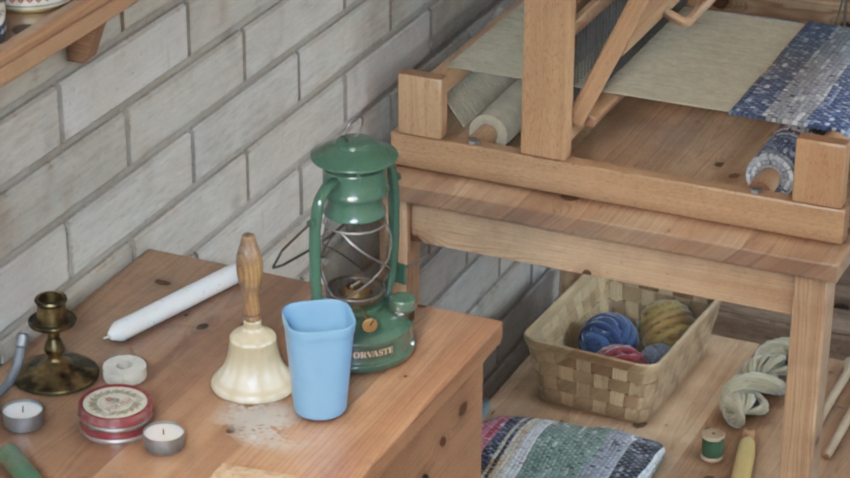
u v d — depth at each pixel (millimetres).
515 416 3437
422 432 2313
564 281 3767
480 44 3125
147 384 2321
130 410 2225
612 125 3162
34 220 2376
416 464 2315
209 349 2382
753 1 4530
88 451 2211
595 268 2961
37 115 2344
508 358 3718
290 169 2897
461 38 3294
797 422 2902
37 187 2369
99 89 2440
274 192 2856
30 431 2245
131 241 2573
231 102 2713
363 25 2995
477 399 2435
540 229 2976
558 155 2949
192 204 2671
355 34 2978
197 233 2695
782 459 2933
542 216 2932
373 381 2312
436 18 3200
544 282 3801
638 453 3311
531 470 3288
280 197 2873
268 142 2816
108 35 2436
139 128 2531
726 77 2992
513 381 3565
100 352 2383
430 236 3058
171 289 2503
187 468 2178
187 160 2641
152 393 2305
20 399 2270
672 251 2866
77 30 2113
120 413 2221
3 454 2177
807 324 2842
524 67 2922
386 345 2321
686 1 3214
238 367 2284
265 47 2761
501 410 3488
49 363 2329
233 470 2120
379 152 2268
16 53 2031
